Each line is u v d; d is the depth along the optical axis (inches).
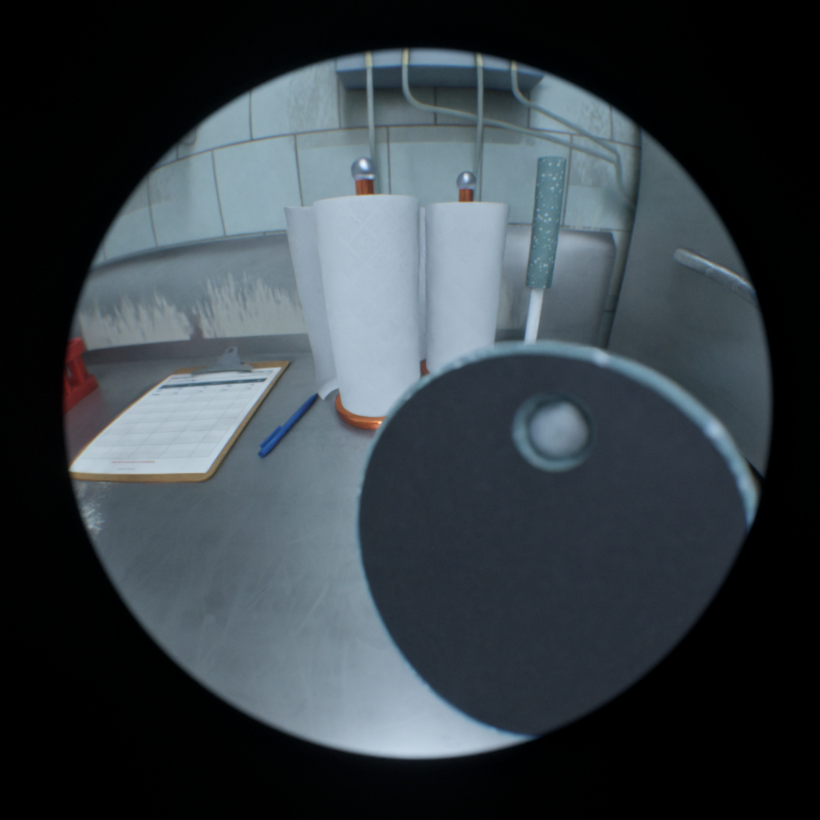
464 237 14.29
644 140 15.29
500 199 19.88
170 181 18.33
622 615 3.70
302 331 23.13
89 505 9.97
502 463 4.83
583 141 17.82
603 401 4.01
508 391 4.80
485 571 4.93
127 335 22.78
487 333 17.11
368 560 6.49
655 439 3.63
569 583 4.15
